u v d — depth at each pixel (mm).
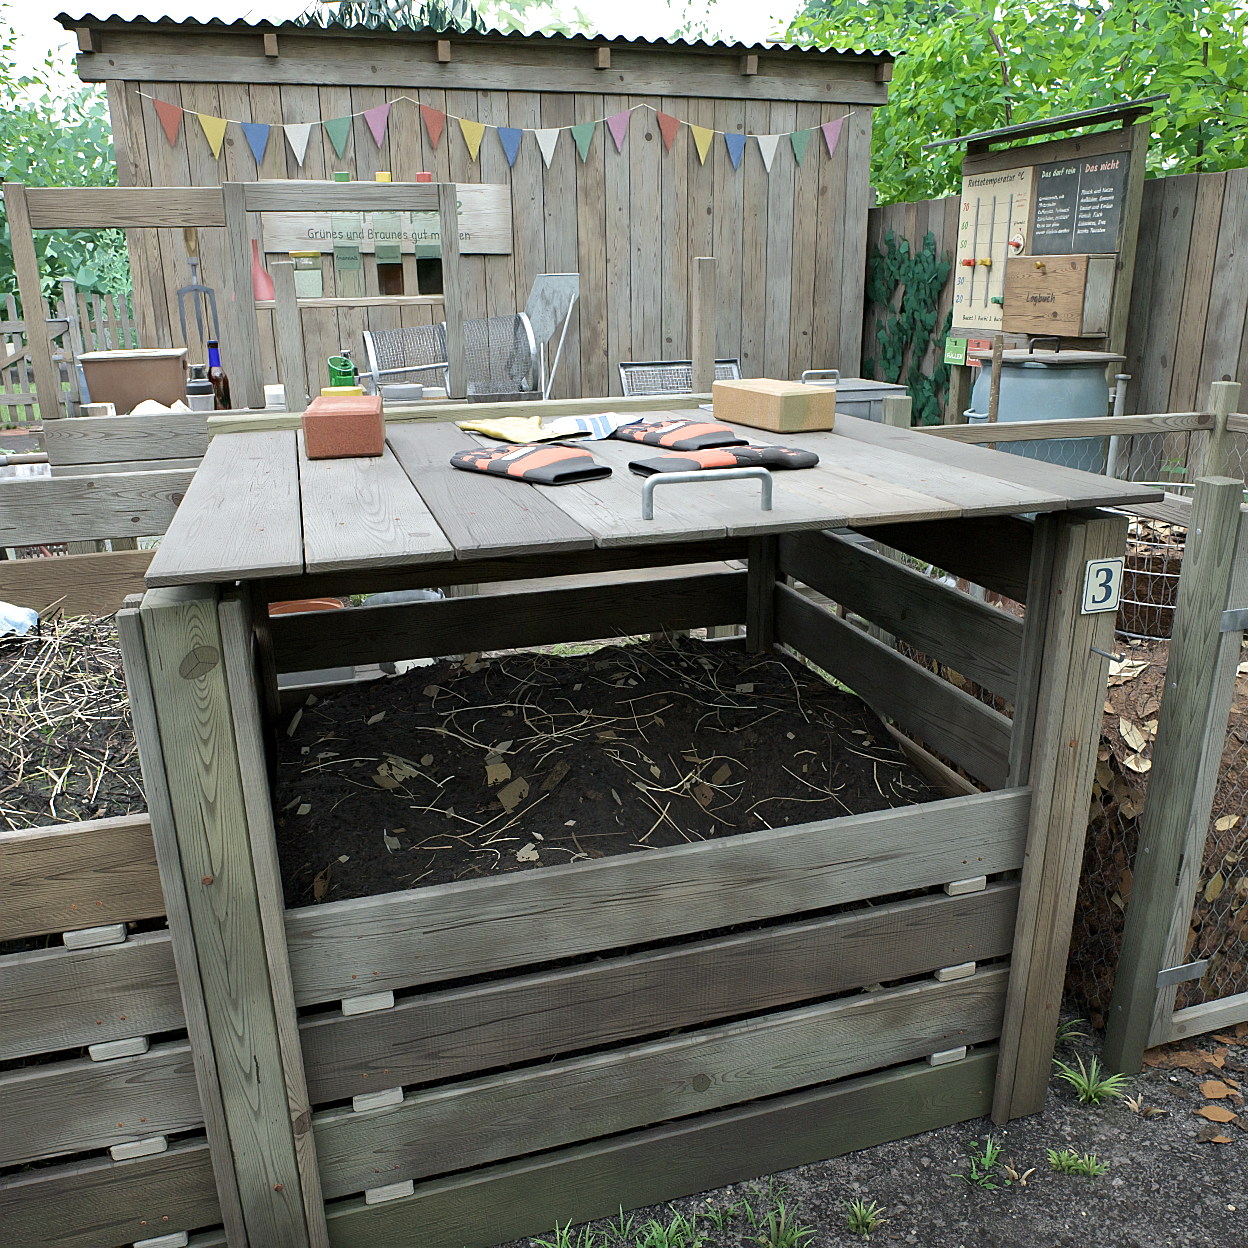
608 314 5101
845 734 1702
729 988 1353
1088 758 1389
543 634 2210
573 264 4984
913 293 5190
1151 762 1508
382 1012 1215
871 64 5109
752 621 2302
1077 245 3810
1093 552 1291
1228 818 1632
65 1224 1177
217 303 4590
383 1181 1285
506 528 1103
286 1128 1199
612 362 5177
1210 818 1636
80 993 1101
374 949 1187
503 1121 1311
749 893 1317
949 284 4952
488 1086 1290
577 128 4792
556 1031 1293
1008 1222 1394
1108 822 1632
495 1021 1263
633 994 1311
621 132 4851
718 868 1292
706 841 1292
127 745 1313
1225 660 1443
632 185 4954
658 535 1084
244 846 1085
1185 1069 1656
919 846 1375
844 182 5246
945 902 1417
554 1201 1374
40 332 2146
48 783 1213
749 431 1787
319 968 1174
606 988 1296
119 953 1101
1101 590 1307
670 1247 1358
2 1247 1162
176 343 4589
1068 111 4753
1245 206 3365
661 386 5299
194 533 1107
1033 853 1407
